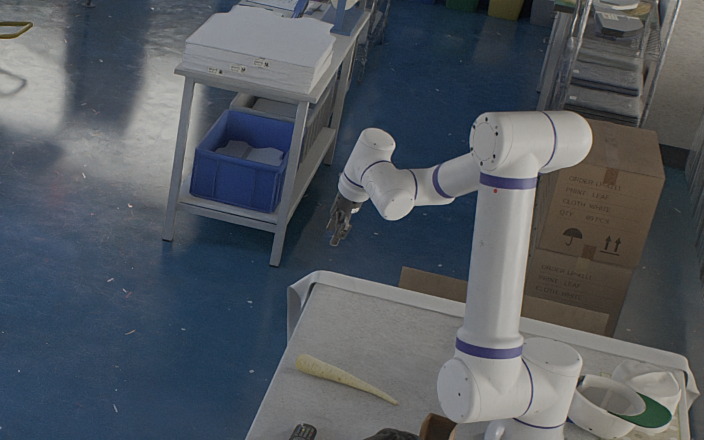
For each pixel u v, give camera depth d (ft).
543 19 34.304
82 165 23.178
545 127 10.700
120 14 31.086
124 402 16.828
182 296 19.443
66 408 16.560
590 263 18.920
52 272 19.627
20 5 30.804
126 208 21.853
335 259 21.093
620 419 11.887
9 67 27.081
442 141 26.236
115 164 23.382
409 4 34.741
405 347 13.288
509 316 11.019
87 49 28.623
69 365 17.442
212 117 25.933
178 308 19.116
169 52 29.081
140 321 18.664
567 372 11.268
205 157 20.455
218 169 20.522
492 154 10.657
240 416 16.853
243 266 20.511
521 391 11.212
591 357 13.545
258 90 19.383
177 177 20.465
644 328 20.244
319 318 13.599
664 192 25.224
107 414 16.549
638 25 22.155
